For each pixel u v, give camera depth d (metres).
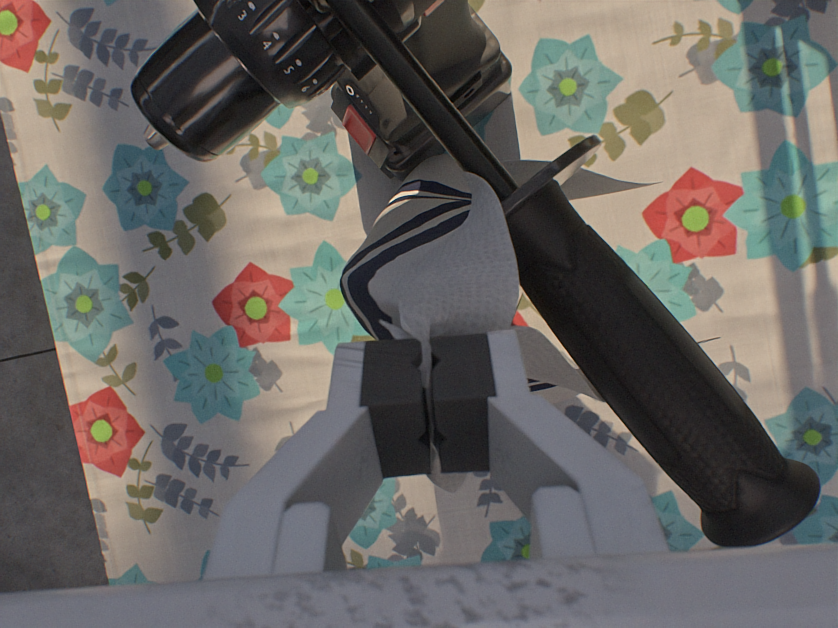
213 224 0.460
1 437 1.463
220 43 0.217
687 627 0.052
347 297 0.179
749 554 0.058
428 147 0.394
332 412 0.088
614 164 0.420
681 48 0.409
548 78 0.422
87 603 0.060
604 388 0.177
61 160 0.472
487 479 0.447
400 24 0.231
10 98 0.474
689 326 0.421
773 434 0.420
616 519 0.069
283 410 0.464
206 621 0.057
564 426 0.082
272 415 0.465
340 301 0.452
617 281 0.169
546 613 0.054
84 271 0.477
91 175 0.470
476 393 0.089
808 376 0.414
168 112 0.223
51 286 0.481
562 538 0.068
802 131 0.404
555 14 0.418
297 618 0.056
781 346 0.415
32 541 1.473
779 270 0.412
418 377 0.093
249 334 0.463
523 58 0.423
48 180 0.475
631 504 0.071
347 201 0.446
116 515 0.488
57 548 1.466
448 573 0.059
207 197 0.460
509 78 0.386
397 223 0.271
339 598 0.057
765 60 0.403
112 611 0.059
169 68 0.220
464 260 0.132
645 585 0.056
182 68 0.219
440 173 0.373
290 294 0.457
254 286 0.460
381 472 0.098
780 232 0.410
